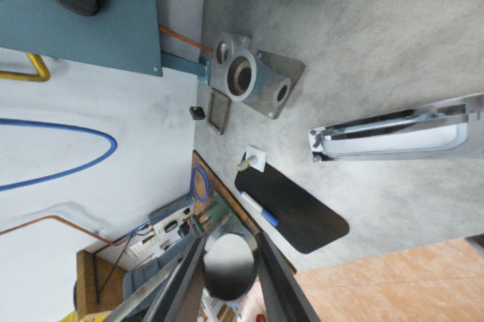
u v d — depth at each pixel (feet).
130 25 0.647
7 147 0.742
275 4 0.621
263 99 0.599
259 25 0.703
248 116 0.941
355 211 0.617
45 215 1.089
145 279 1.000
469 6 0.320
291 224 0.915
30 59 0.577
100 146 1.064
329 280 3.807
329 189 0.675
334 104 0.563
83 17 0.545
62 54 0.563
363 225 0.609
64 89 0.758
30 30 0.486
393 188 0.503
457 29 0.337
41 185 0.951
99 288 1.624
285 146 0.791
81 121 0.893
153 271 1.058
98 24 0.581
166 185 2.008
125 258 2.509
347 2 0.458
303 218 0.829
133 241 2.333
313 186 0.733
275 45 0.672
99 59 0.644
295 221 0.882
